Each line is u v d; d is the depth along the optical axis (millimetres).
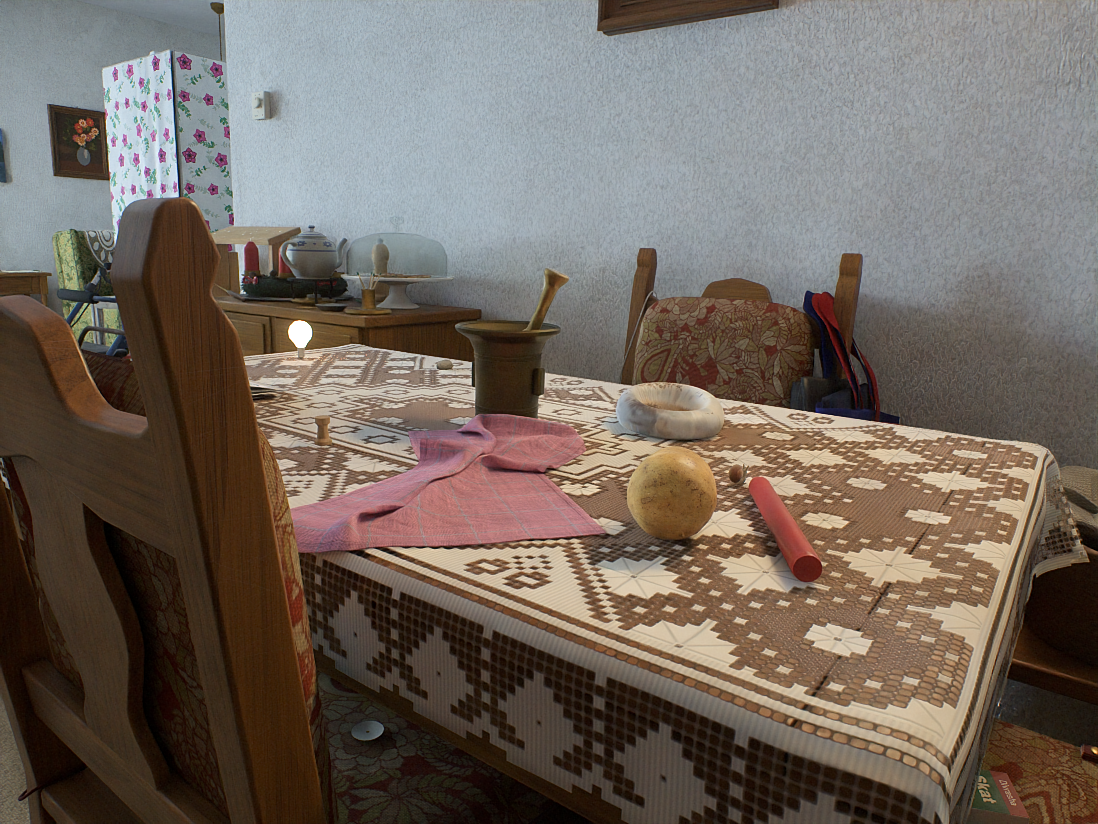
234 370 359
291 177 2550
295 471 766
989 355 1396
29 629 708
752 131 1599
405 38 2150
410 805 678
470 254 2122
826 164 1520
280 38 2481
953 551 607
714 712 392
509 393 947
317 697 505
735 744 383
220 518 364
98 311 3799
